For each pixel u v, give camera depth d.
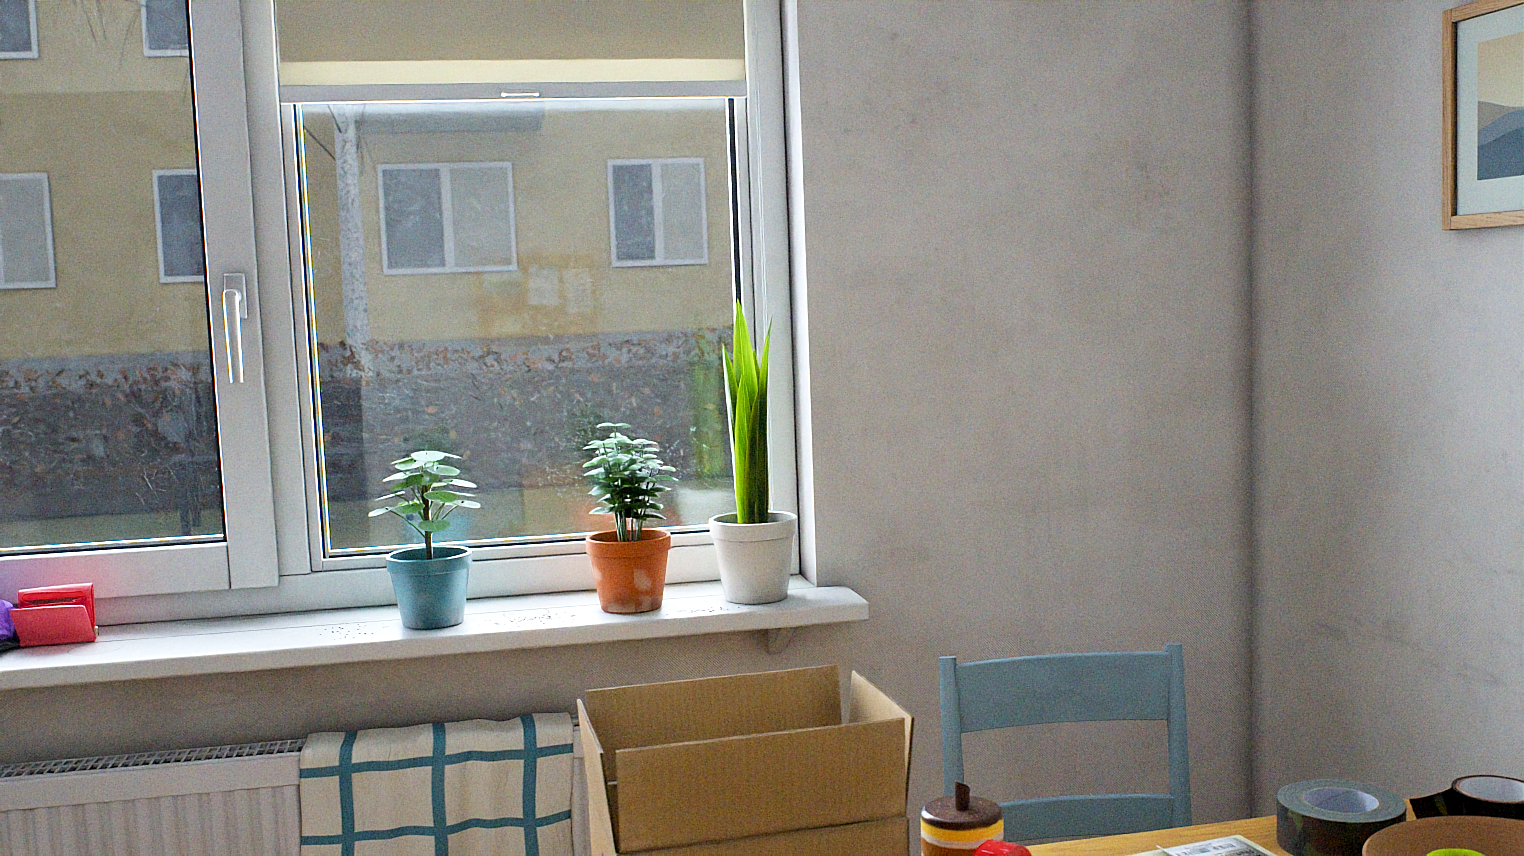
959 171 2.222
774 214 2.274
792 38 2.189
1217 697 2.393
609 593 2.091
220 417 2.117
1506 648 1.787
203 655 1.936
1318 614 2.198
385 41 2.116
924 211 2.216
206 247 2.092
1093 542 2.323
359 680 2.111
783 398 2.304
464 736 2.048
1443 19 1.808
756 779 1.248
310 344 2.179
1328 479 2.153
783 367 2.299
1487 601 1.818
